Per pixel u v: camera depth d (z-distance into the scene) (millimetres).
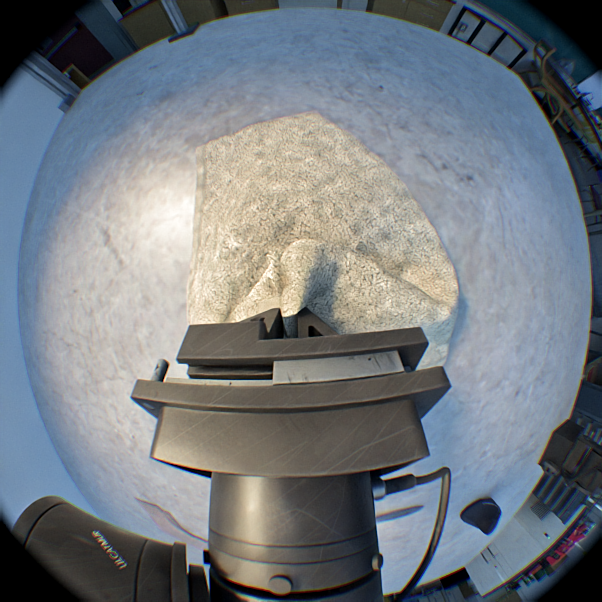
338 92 174
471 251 184
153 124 174
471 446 197
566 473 111
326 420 54
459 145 177
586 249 182
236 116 176
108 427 195
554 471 144
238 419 54
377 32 162
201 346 70
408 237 147
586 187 872
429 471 198
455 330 188
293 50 168
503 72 158
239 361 68
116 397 192
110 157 176
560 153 170
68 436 200
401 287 130
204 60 167
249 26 160
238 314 138
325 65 171
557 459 156
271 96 175
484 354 190
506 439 198
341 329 133
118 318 187
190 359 67
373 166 143
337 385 58
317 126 144
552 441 192
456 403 193
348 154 143
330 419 54
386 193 142
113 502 209
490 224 182
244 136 158
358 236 142
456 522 209
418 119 176
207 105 174
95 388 192
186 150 178
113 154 175
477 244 184
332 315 129
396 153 179
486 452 198
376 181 142
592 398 371
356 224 139
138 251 184
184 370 190
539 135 170
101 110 167
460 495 203
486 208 181
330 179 140
